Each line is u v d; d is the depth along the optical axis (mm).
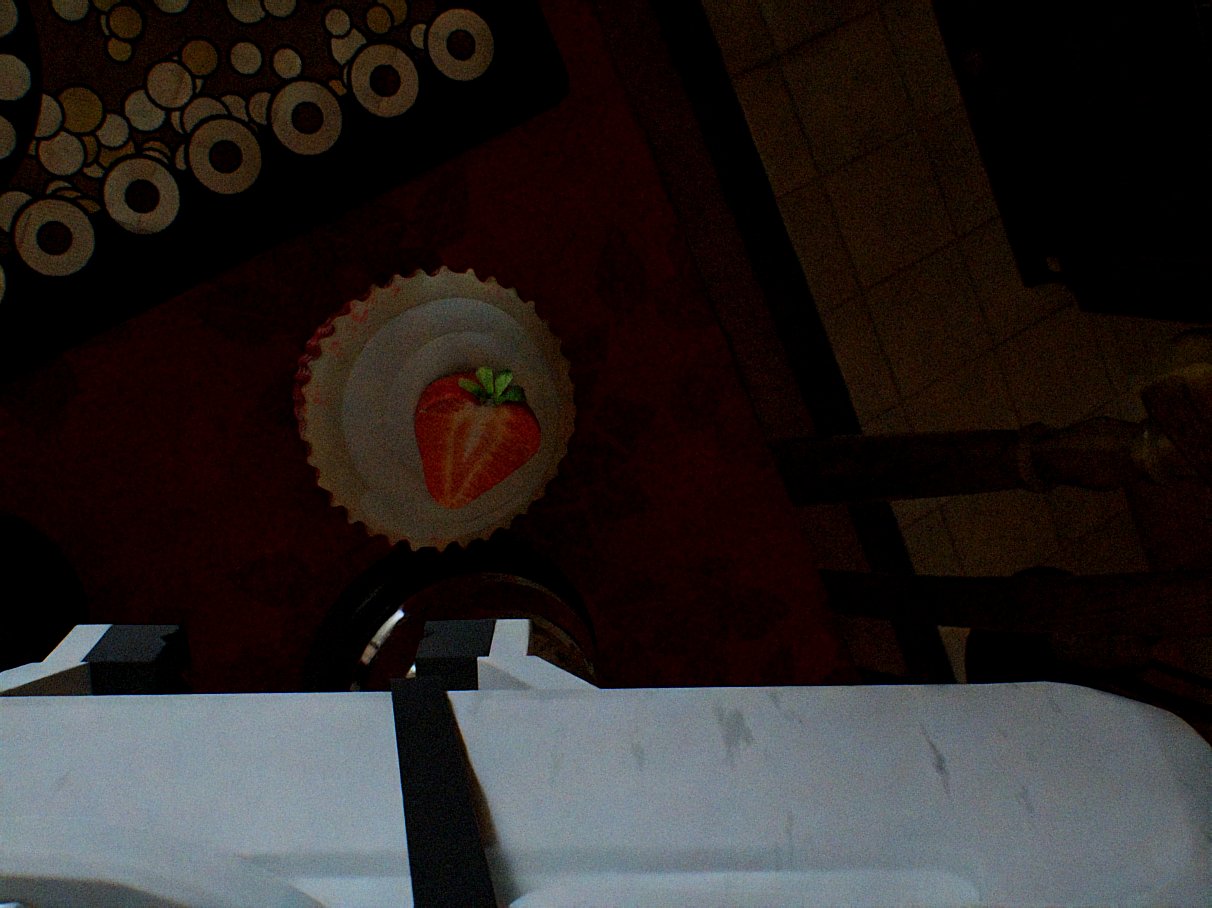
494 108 416
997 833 140
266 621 416
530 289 433
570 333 439
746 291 1313
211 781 151
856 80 1281
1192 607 589
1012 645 1408
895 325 1331
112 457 394
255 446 408
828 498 684
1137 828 133
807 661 488
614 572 456
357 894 136
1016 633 1408
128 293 385
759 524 474
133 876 110
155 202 385
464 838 120
